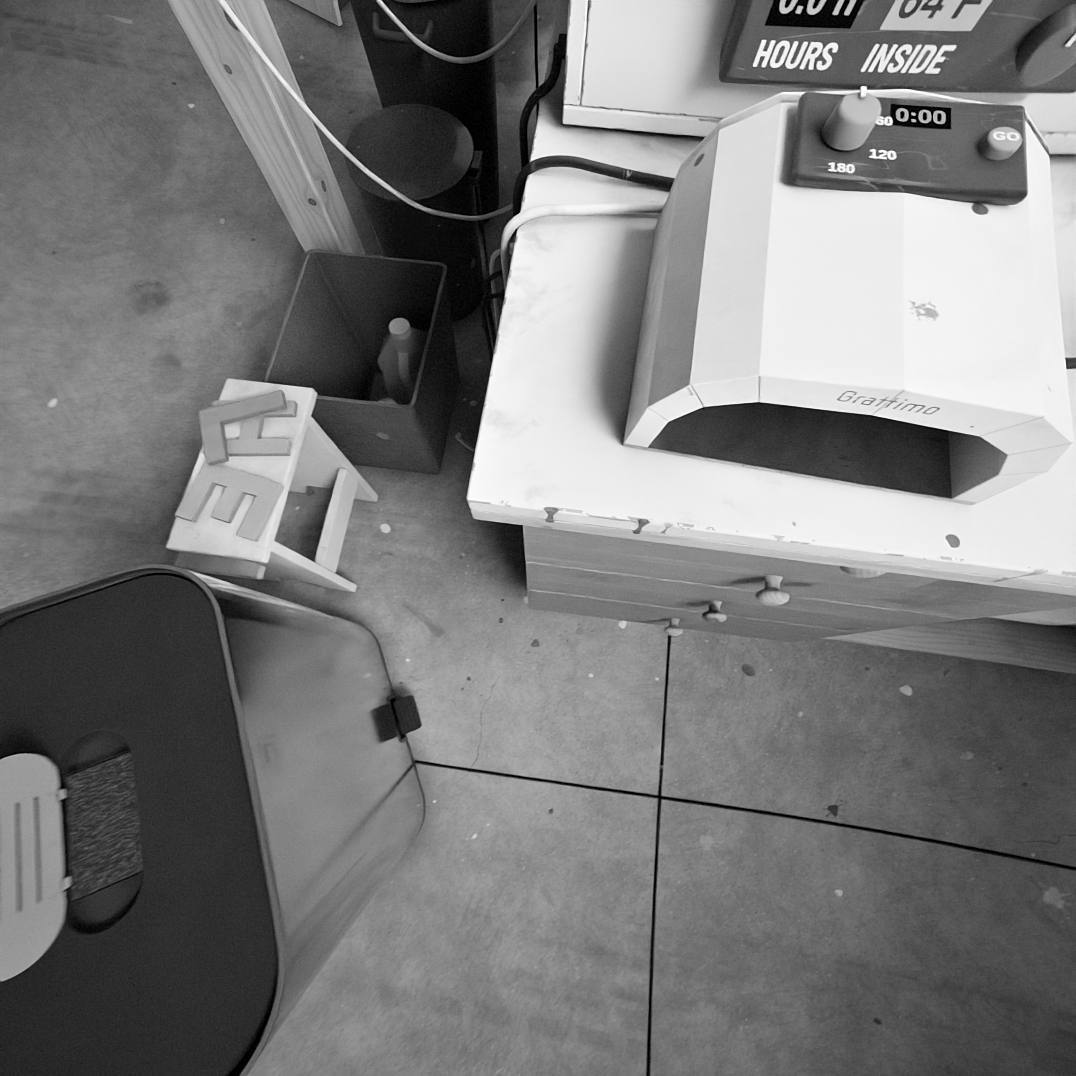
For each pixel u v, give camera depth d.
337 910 0.561
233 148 1.543
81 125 1.557
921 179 0.224
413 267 0.987
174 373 1.315
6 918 0.437
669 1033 0.919
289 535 1.187
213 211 1.473
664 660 1.107
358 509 1.207
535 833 1.008
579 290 0.319
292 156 0.829
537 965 0.945
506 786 1.033
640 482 0.280
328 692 0.740
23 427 1.267
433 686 1.090
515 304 0.315
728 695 1.086
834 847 1.003
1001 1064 0.916
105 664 0.532
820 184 0.228
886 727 1.068
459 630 1.125
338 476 1.013
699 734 1.063
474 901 0.974
